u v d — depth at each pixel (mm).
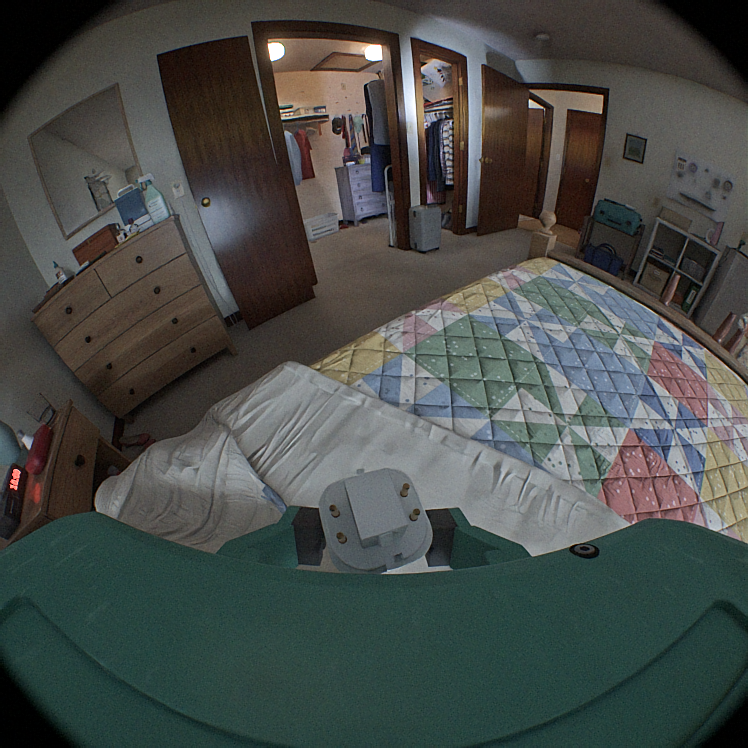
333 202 3232
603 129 1285
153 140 675
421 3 567
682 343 393
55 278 667
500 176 2251
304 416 340
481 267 2043
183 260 953
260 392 364
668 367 347
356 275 2074
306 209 3069
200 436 268
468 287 548
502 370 379
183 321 1122
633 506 211
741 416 230
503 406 335
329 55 1362
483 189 2246
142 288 875
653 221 1496
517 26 658
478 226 2587
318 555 79
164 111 594
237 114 834
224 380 1342
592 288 561
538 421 312
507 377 369
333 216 3000
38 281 551
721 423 239
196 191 984
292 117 1886
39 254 510
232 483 238
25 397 419
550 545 202
